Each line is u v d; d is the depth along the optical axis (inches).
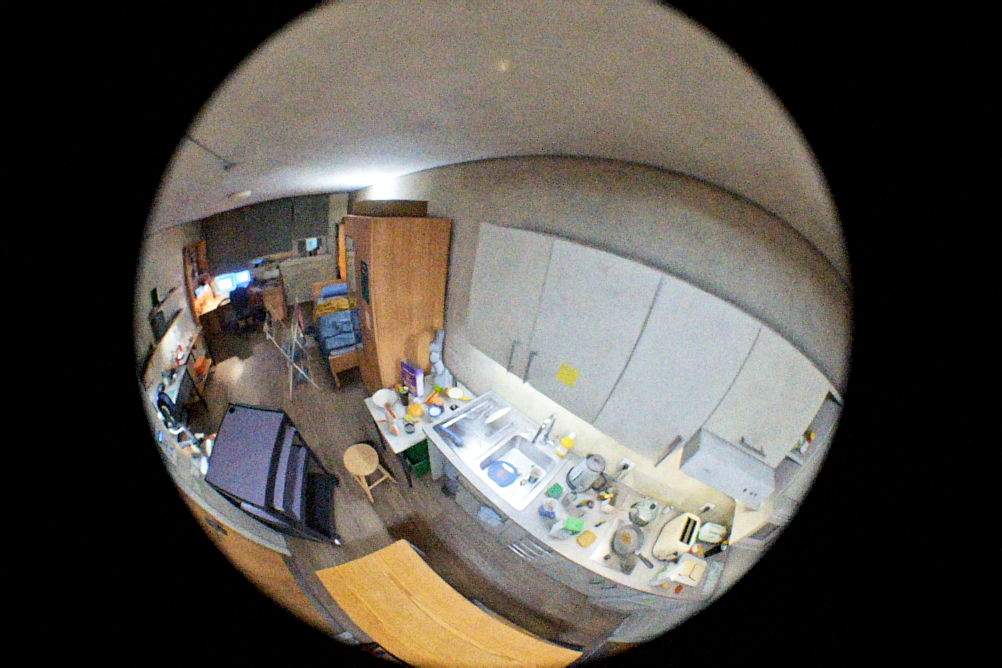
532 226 44.30
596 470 34.61
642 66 5.81
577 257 27.14
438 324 73.17
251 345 93.84
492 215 51.01
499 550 43.57
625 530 25.98
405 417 56.42
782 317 13.26
